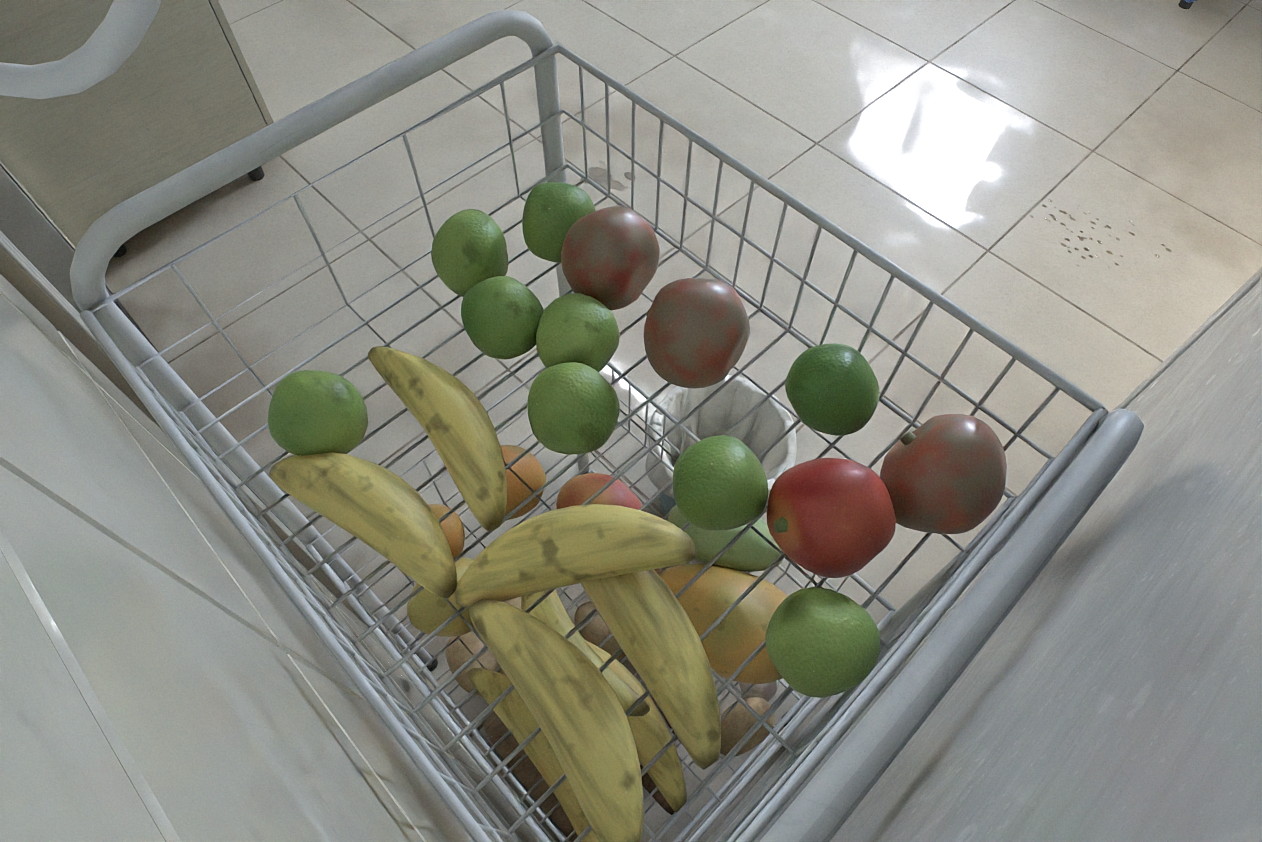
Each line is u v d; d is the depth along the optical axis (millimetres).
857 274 1504
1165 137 1729
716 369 446
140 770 129
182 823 128
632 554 368
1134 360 1402
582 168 1653
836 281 1494
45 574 154
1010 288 1489
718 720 367
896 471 412
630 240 471
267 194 1607
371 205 1592
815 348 459
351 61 1846
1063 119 1756
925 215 1589
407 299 1462
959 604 283
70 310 463
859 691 344
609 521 375
